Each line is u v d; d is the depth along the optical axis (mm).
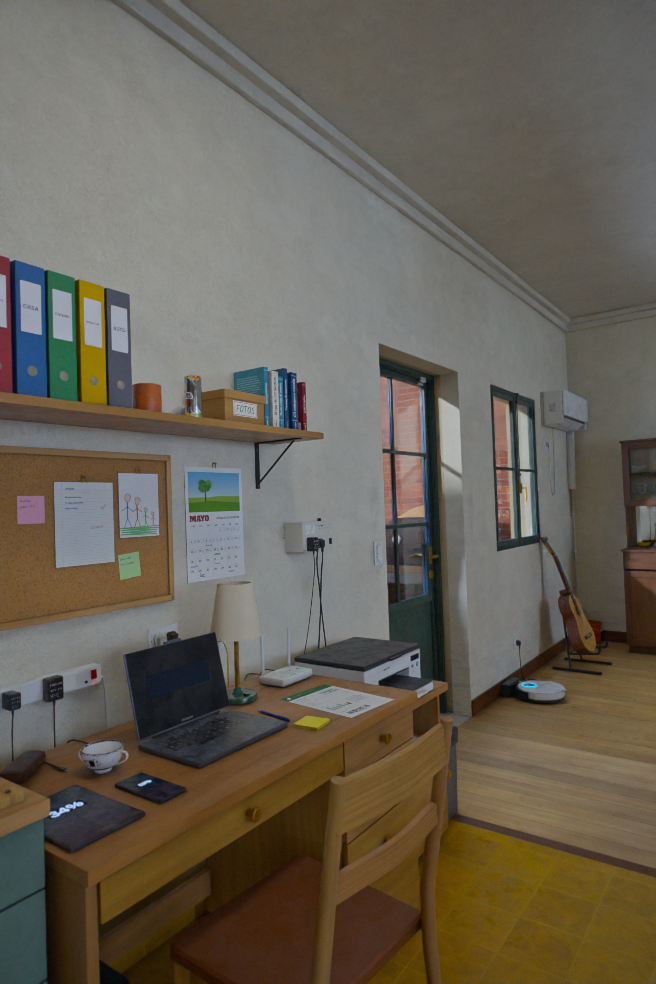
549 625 5374
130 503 1956
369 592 3083
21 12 1755
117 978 1484
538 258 4546
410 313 3563
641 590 5396
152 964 1897
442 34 2340
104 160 1955
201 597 2199
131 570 1951
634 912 2059
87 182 1902
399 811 1964
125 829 1218
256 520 2445
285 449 2371
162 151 2145
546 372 5628
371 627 3084
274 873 1555
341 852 1742
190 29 2208
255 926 1359
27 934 1093
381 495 3217
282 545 2565
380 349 3401
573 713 3983
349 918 1375
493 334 4604
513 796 2894
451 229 3900
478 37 2361
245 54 2403
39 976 1107
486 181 3426
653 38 2397
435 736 1291
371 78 2567
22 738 1668
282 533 2569
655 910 2065
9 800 1092
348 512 2965
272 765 1497
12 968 1070
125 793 1375
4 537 1639
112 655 1900
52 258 1798
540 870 2310
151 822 1242
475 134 2984
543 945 1921
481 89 2659
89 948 1100
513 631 4667
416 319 3619
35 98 1778
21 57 1749
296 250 2729
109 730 1779
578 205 3744
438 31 2324
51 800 1334
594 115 2868
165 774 1467
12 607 1647
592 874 2274
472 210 3761
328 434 2862
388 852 1174
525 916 2057
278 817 1874
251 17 2227
